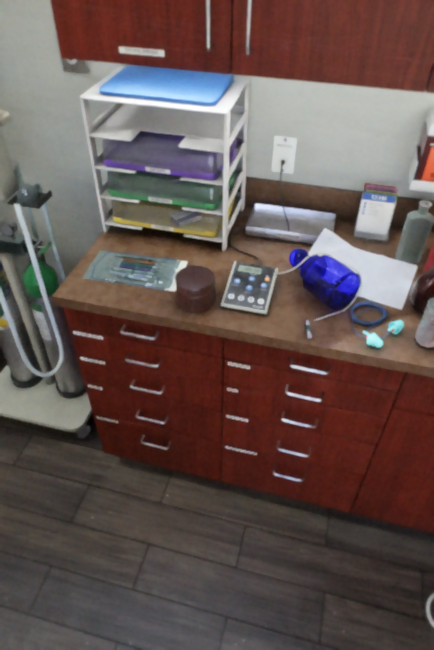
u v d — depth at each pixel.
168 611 1.591
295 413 1.435
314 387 1.340
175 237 1.521
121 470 1.949
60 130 1.661
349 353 1.183
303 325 1.245
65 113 1.615
